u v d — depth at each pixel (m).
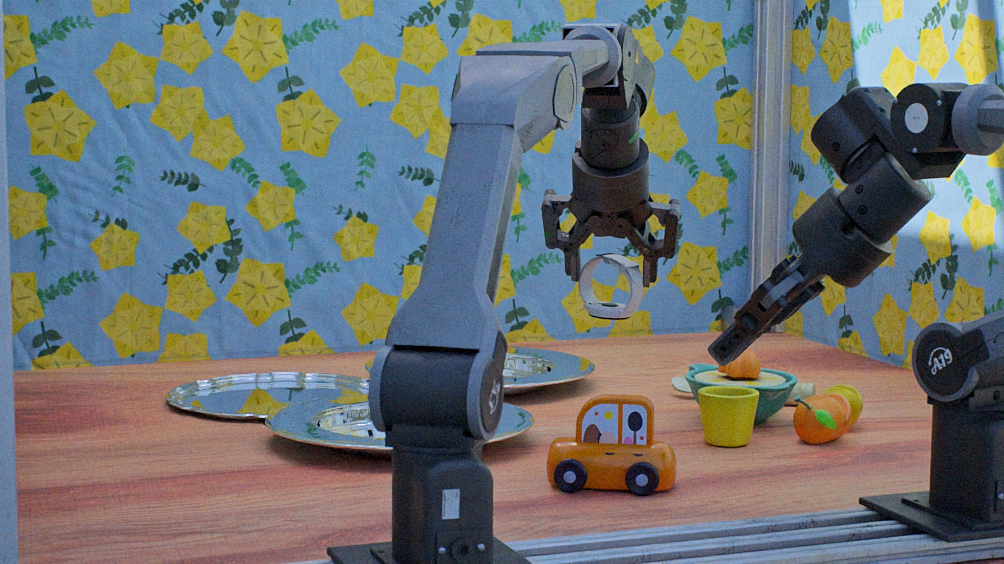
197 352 2.292
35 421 1.926
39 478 1.678
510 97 1.386
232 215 2.287
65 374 2.195
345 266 2.347
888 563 1.398
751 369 1.924
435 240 1.341
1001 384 1.456
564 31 1.709
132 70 2.221
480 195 1.349
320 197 2.324
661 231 2.500
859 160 1.526
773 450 1.811
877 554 1.394
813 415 1.824
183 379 2.167
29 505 1.581
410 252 2.376
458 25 2.360
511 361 2.217
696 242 2.521
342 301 2.351
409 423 1.293
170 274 2.268
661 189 2.492
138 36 2.218
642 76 1.787
